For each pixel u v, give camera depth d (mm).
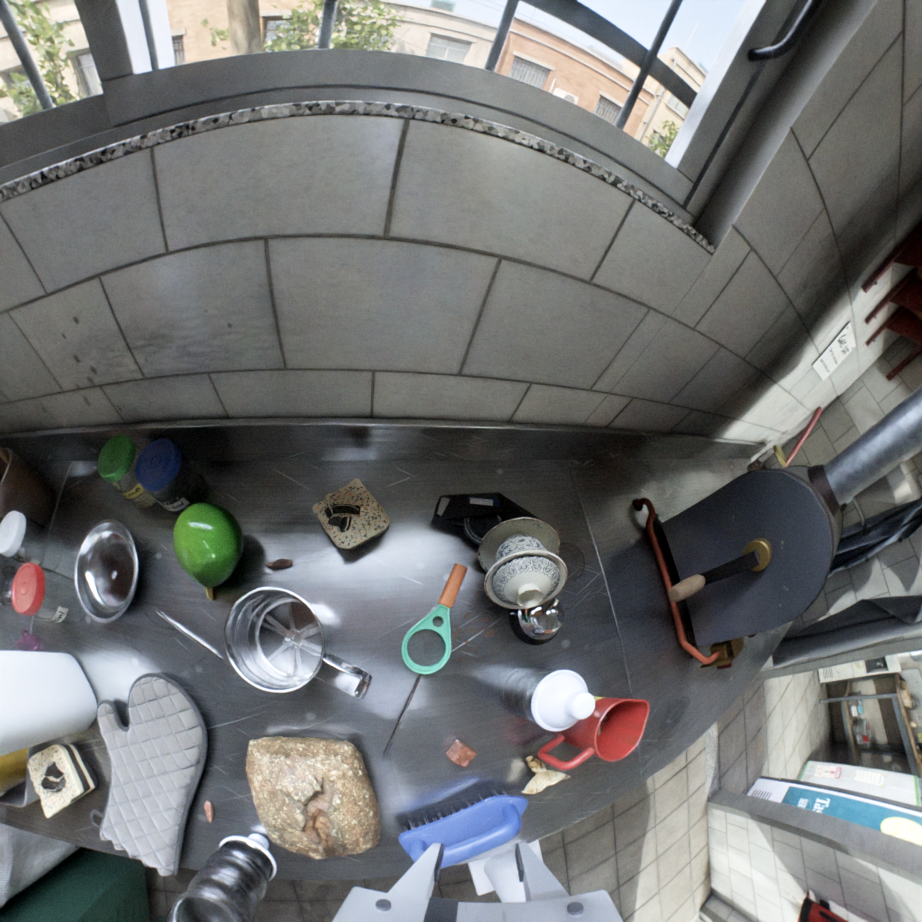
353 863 128
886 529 291
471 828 175
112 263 117
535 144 141
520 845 77
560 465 542
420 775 234
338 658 288
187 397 285
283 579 330
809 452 735
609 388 406
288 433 364
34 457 215
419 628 333
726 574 308
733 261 212
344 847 115
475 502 427
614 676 348
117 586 223
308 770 169
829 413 617
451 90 121
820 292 208
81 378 186
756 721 927
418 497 441
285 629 291
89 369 185
